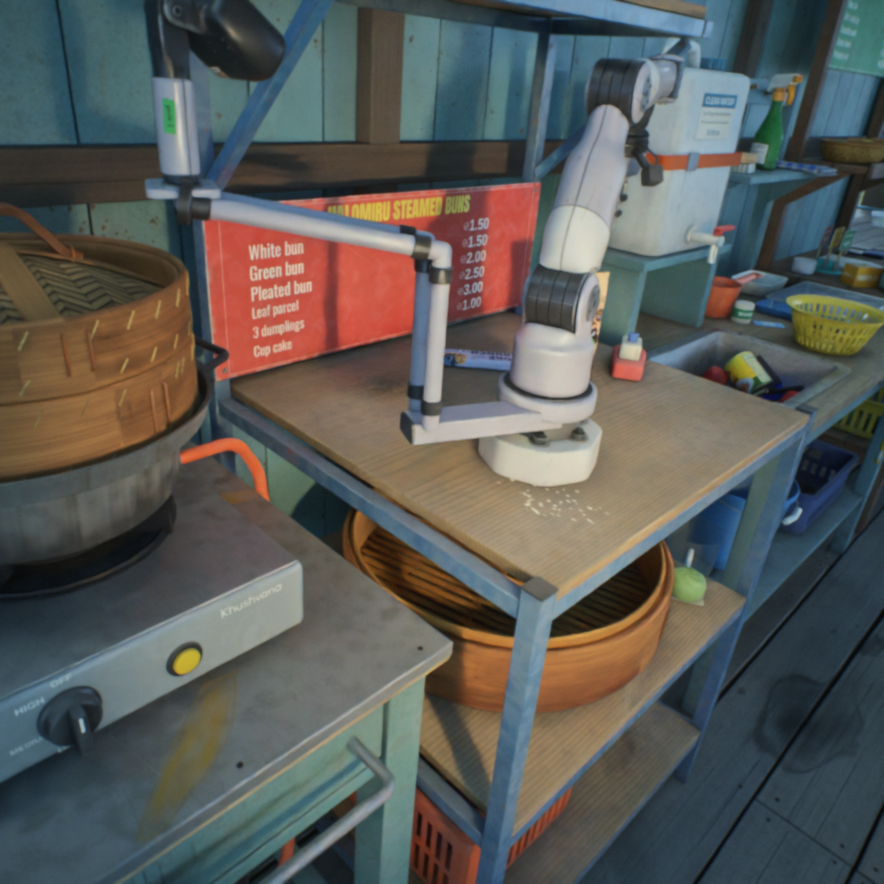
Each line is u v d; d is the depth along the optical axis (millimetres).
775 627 1943
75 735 502
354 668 645
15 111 884
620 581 1268
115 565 605
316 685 625
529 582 672
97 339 487
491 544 729
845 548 2276
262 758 556
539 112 1281
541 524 768
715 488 899
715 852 1361
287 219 622
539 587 666
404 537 785
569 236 762
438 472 852
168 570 615
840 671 1829
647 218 1476
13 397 466
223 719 586
